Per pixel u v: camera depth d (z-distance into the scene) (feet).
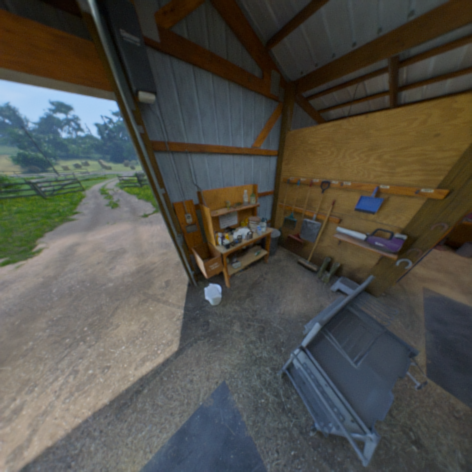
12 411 3.481
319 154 6.266
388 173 4.738
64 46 2.420
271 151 7.575
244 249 8.727
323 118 9.357
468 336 4.959
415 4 3.361
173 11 3.280
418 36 3.547
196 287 7.353
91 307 6.273
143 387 3.944
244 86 5.208
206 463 2.875
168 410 3.555
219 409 3.570
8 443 3.050
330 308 3.045
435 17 3.279
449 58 4.488
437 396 3.667
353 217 6.134
